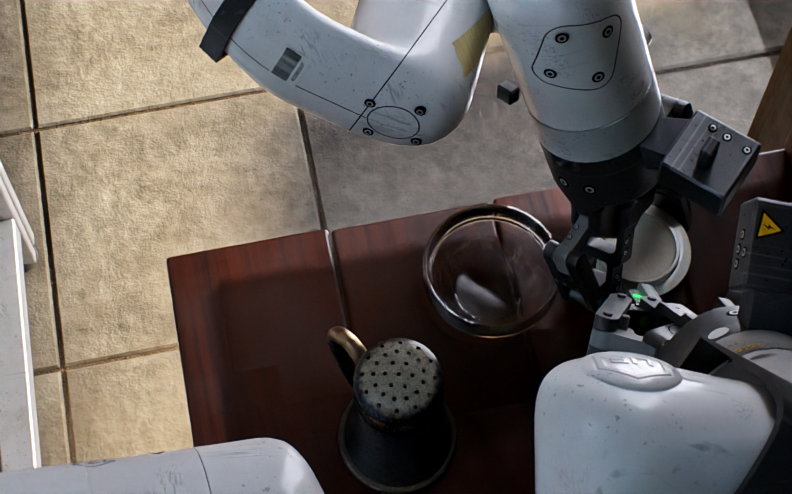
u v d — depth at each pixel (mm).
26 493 537
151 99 1985
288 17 774
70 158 1946
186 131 1963
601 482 582
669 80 1994
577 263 917
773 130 1171
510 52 831
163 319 1845
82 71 2004
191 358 1003
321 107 814
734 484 588
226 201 1917
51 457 1768
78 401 1799
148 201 1918
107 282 1868
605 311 783
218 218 1907
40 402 1798
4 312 1698
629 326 827
